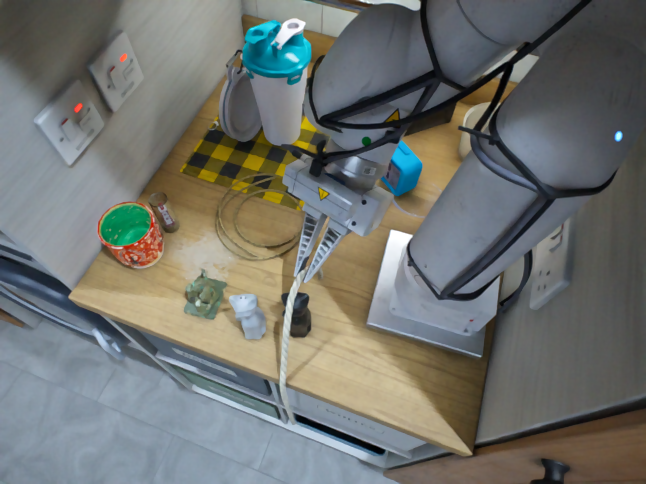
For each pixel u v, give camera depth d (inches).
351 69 15.54
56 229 25.08
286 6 36.07
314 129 35.22
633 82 9.86
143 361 61.25
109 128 26.63
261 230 30.48
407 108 16.62
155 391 59.29
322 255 22.89
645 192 15.32
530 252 20.58
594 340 15.44
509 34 12.53
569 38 11.14
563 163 9.89
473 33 12.85
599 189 10.30
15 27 19.03
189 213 31.07
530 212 10.74
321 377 25.58
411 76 15.12
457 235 13.65
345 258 29.51
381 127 16.21
